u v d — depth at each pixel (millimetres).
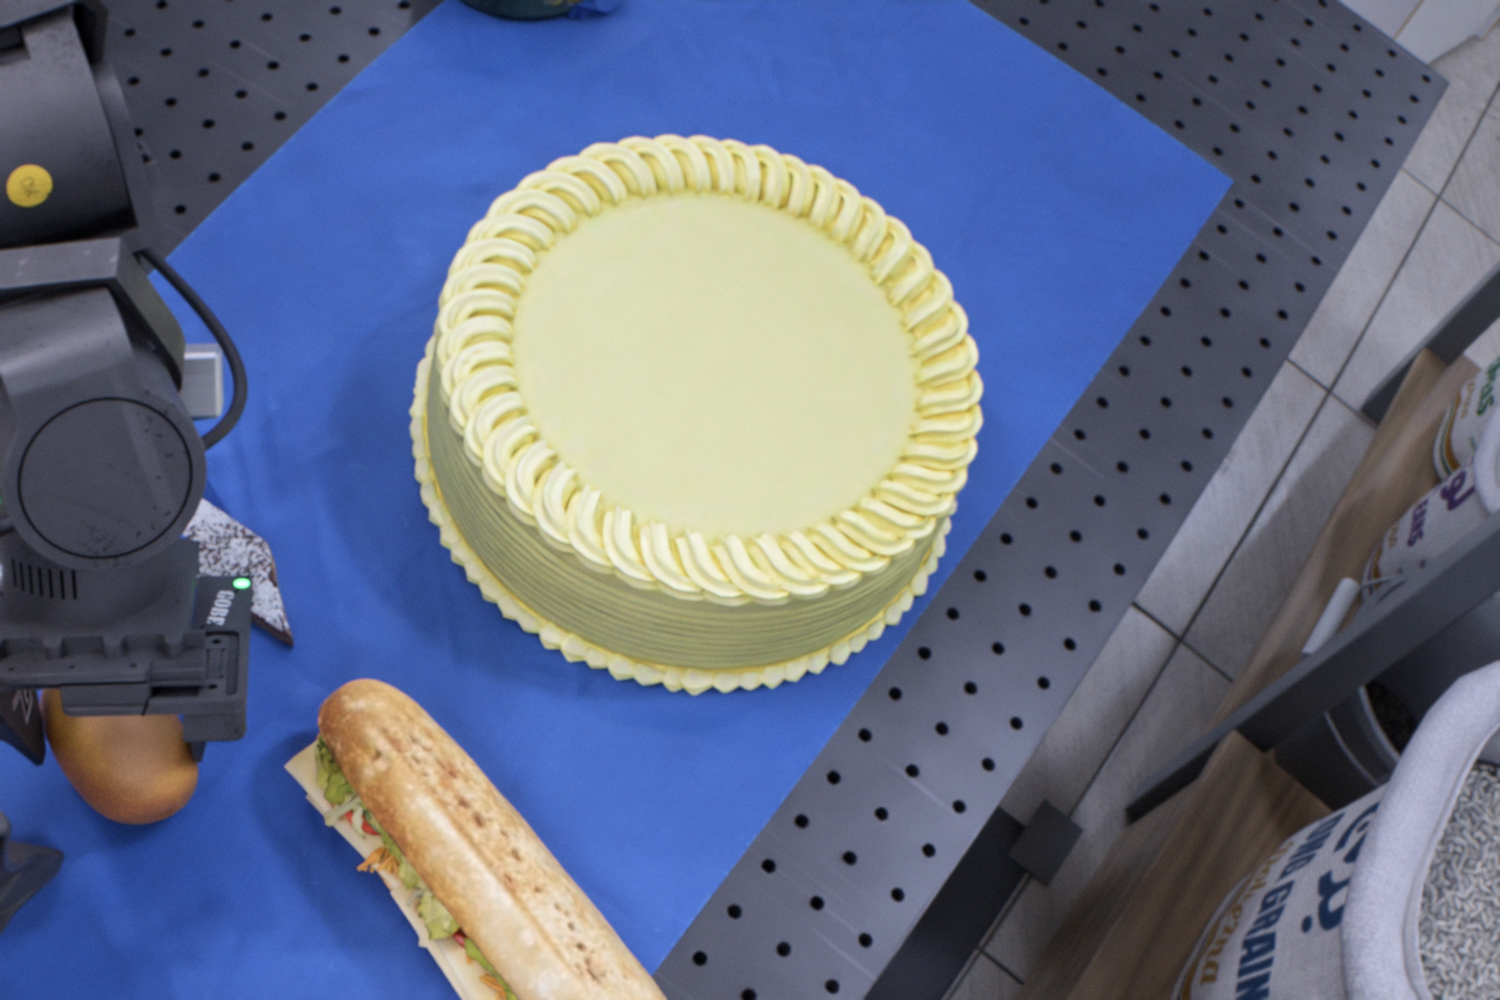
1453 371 1411
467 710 688
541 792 681
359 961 668
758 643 658
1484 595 920
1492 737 893
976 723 689
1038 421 718
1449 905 895
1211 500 1528
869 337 649
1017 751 687
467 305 639
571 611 666
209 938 670
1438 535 1215
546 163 744
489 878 609
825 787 683
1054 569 704
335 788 646
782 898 674
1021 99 757
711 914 672
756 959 669
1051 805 1460
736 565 616
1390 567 1291
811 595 623
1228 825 1201
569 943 606
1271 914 1013
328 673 691
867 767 685
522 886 609
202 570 690
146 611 539
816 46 761
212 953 668
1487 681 843
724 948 670
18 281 427
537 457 625
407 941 669
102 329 410
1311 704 1142
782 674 686
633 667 685
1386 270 1593
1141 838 1357
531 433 631
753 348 647
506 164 744
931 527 626
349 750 627
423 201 739
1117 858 1398
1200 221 744
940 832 680
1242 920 1062
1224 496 1530
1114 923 1188
